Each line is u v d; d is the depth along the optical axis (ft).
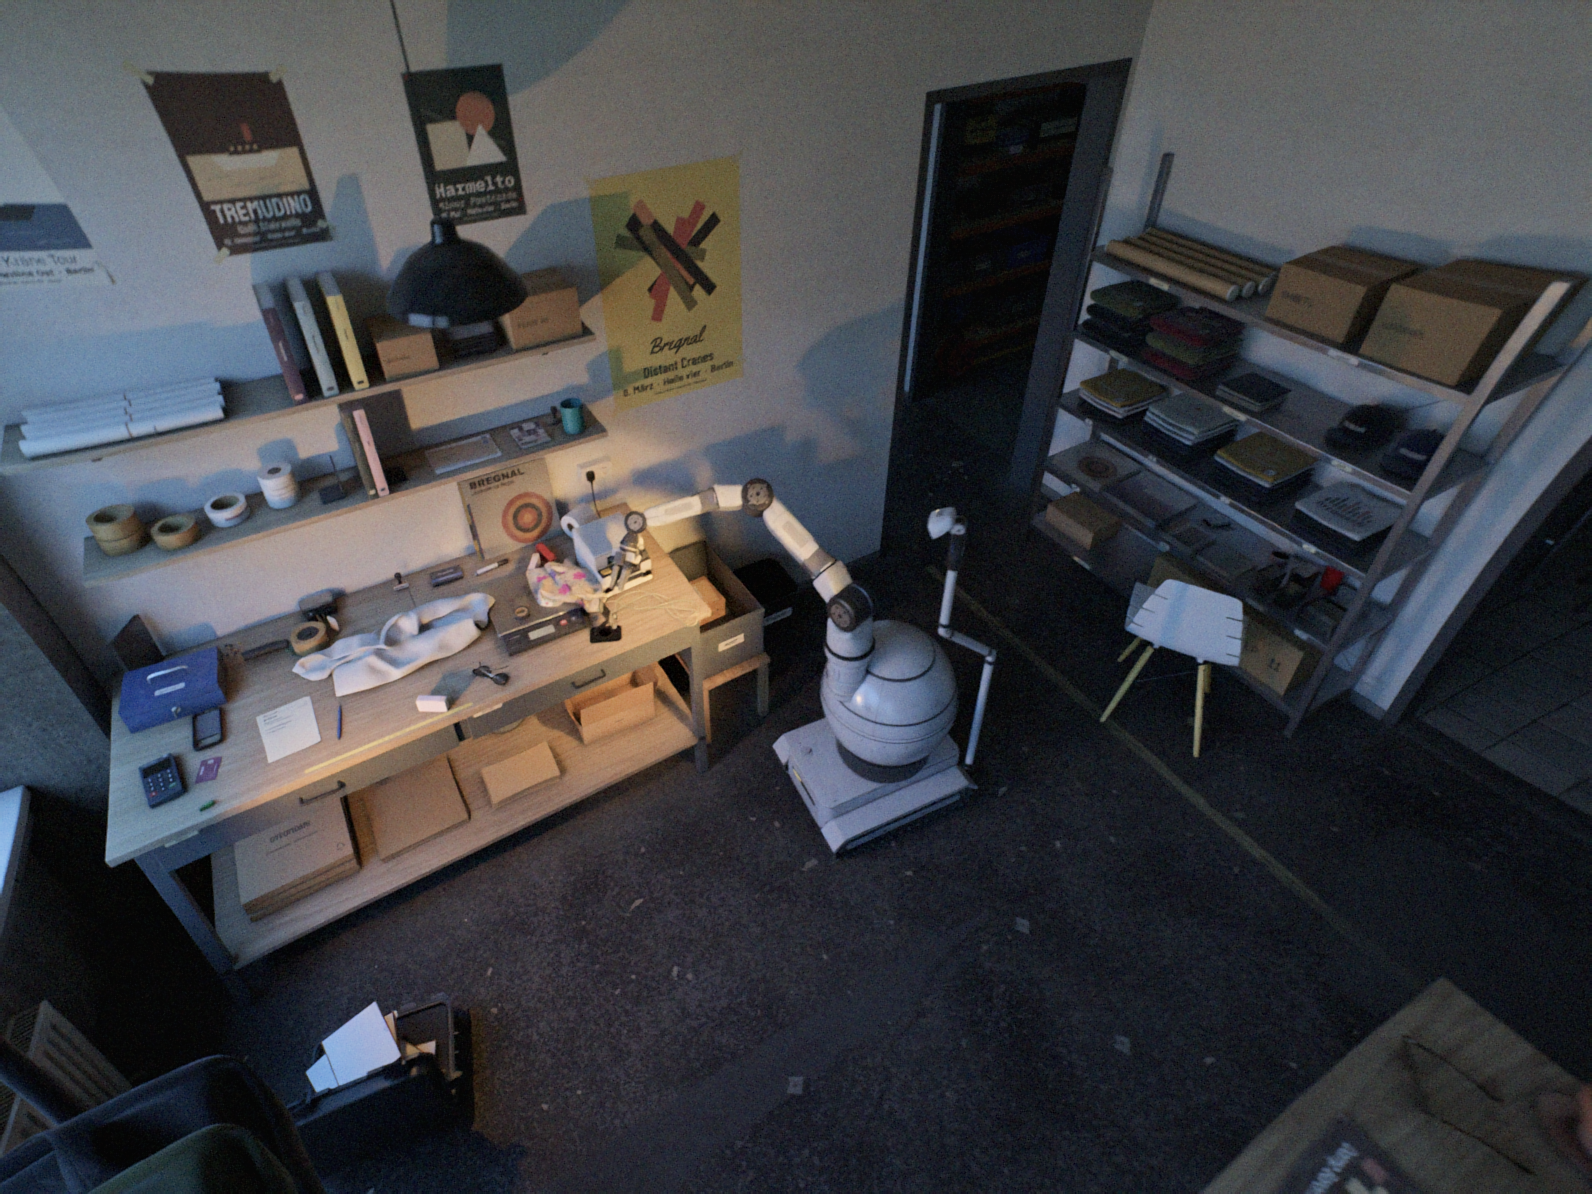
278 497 9.089
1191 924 10.466
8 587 8.417
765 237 11.156
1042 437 16.580
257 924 9.711
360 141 8.303
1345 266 10.714
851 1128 8.804
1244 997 9.837
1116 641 14.164
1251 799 11.831
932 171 17.483
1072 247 14.657
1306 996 9.879
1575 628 14.491
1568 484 10.403
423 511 10.545
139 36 7.284
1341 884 10.899
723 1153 8.641
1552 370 9.923
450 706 9.155
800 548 9.798
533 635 9.840
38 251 7.607
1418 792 11.974
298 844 10.079
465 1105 8.982
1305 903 10.702
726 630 11.555
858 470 14.328
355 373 8.571
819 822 11.120
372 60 8.048
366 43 7.966
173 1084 5.027
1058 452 15.488
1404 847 11.324
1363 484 12.083
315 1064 8.647
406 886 10.839
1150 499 14.194
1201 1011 9.709
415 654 9.609
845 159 11.216
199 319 8.347
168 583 9.415
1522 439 10.580
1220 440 13.077
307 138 8.080
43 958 9.214
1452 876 11.064
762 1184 8.451
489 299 7.481
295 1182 5.931
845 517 14.754
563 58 8.870
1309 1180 6.389
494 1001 9.762
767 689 12.628
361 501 9.267
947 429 19.362
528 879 10.902
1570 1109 6.913
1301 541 11.568
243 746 8.761
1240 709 13.055
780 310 11.852
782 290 11.706
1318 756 12.395
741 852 11.179
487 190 9.106
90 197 7.580
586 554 10.488
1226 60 12.026
